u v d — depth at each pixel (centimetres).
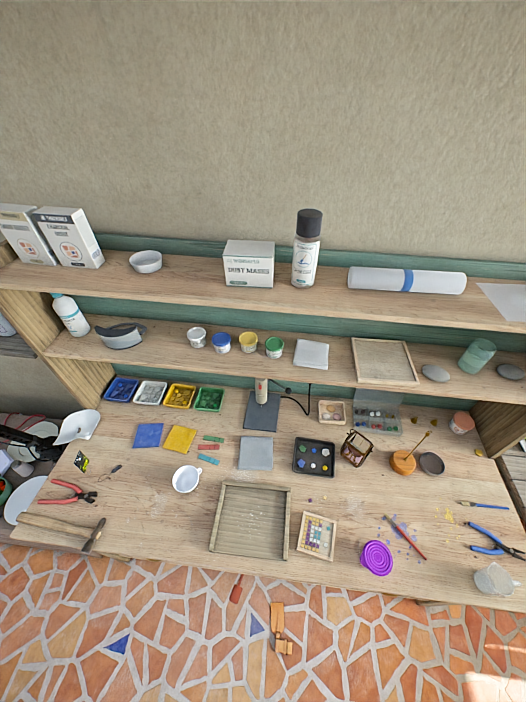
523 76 56.5
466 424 123.2
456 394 91.8
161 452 118.4
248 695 130.2
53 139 73.7
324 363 98.0
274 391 140.9
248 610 150.1
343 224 81.0
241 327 112.2
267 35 56.3
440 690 132.3
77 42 60.1
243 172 74.3
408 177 71.0
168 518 101.7
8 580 156.6
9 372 160.0
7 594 152.6
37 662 136.0
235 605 151.3
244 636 143.3
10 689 130.0
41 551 165.9
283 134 67.5
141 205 83.5
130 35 58.5
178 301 76.6
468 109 60.8
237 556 94.4
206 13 55.1
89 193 82.7
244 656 138.6
